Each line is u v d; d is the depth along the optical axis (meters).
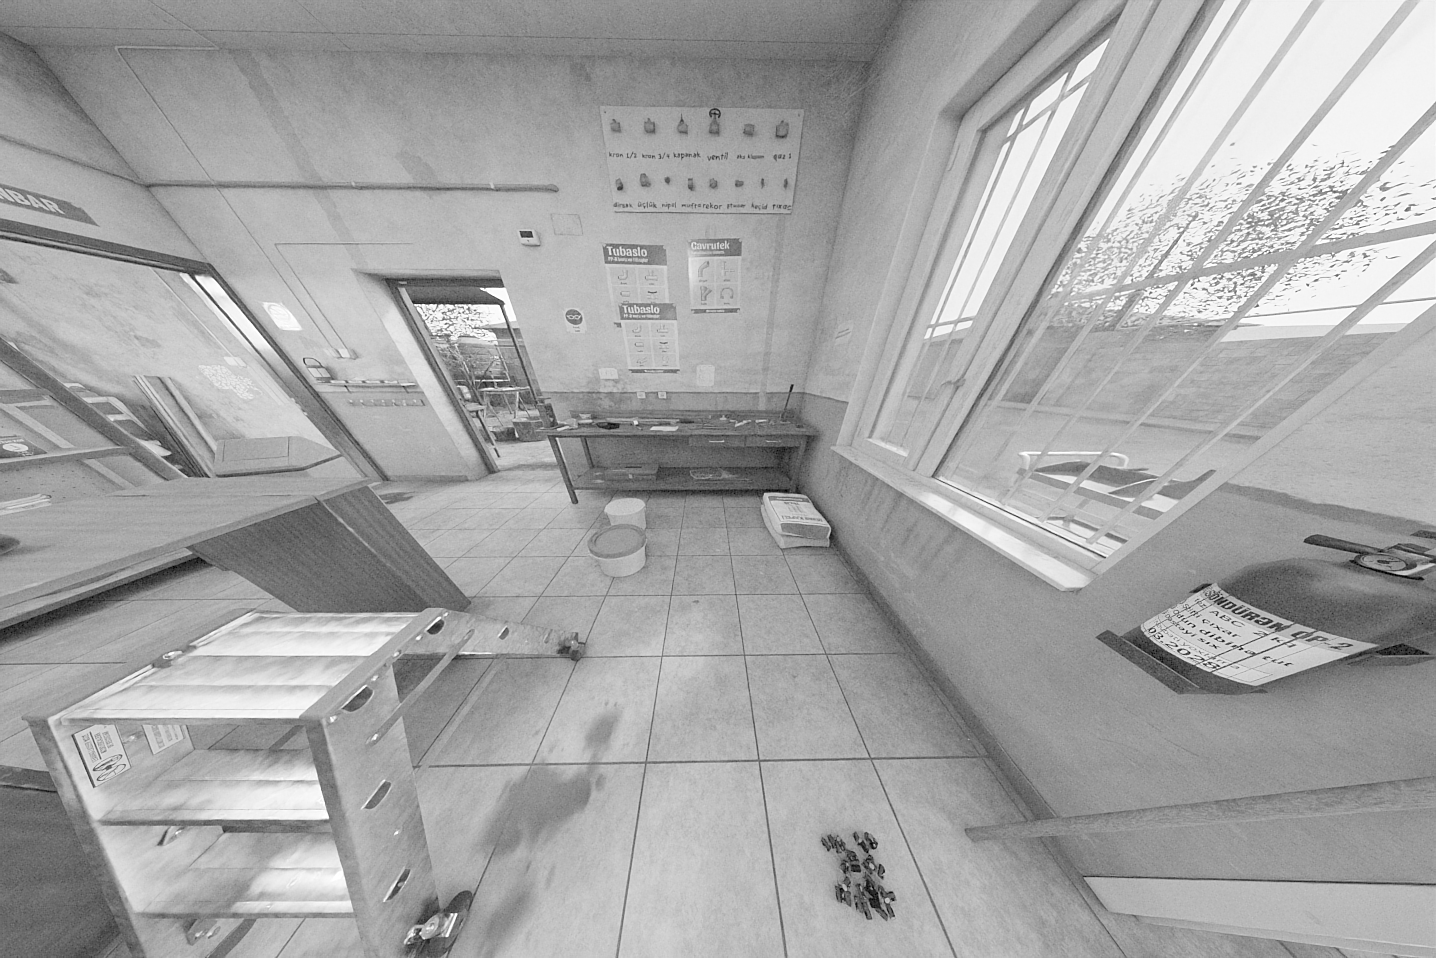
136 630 1.188
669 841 0.658
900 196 1.171
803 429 1.958
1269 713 0.408
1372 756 0.345
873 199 1.358
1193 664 0.406
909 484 1.173
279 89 1.401
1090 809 0.600
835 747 0.824
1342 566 0.325
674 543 1.795
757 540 1.829
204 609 1.291
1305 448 0.383
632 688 0.975
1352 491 0.355
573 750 0.815
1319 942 0.398
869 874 0.616
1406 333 0.366
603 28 1.248
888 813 0.701
